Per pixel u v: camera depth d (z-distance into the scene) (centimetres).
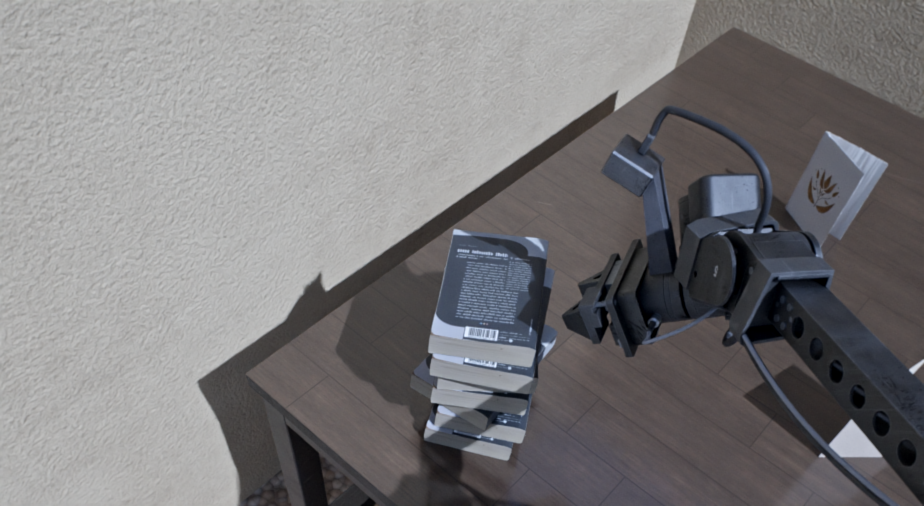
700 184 65.2
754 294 56.0
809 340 52.8
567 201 123.7
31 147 83.8
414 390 100.2
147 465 133.3
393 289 110.0
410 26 118.9
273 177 115.3
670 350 107.6
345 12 107.0
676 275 66.6
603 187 126.4
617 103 194.8
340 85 114.7
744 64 151.0
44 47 78.6
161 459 135.4
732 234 59.6
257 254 122.9
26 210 87.7
